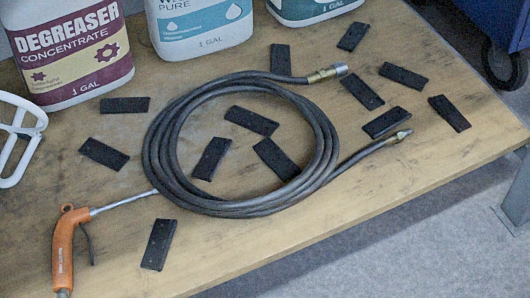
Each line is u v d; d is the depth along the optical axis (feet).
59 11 2.799
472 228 3.424
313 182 2.826
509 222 3.425
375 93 3.238
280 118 3.173
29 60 2.923
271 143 3.038
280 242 2.722
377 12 3.706
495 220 3.452
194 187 2.854
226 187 2.911
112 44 3.101
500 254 3.310
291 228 2.766
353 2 3.660
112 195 2.889
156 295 2.565
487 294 3.160
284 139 3.087
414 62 3.426
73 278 2.613
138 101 3.231
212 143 3.054
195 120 3.174
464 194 3.573
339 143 3.019
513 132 3.097
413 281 3.229
